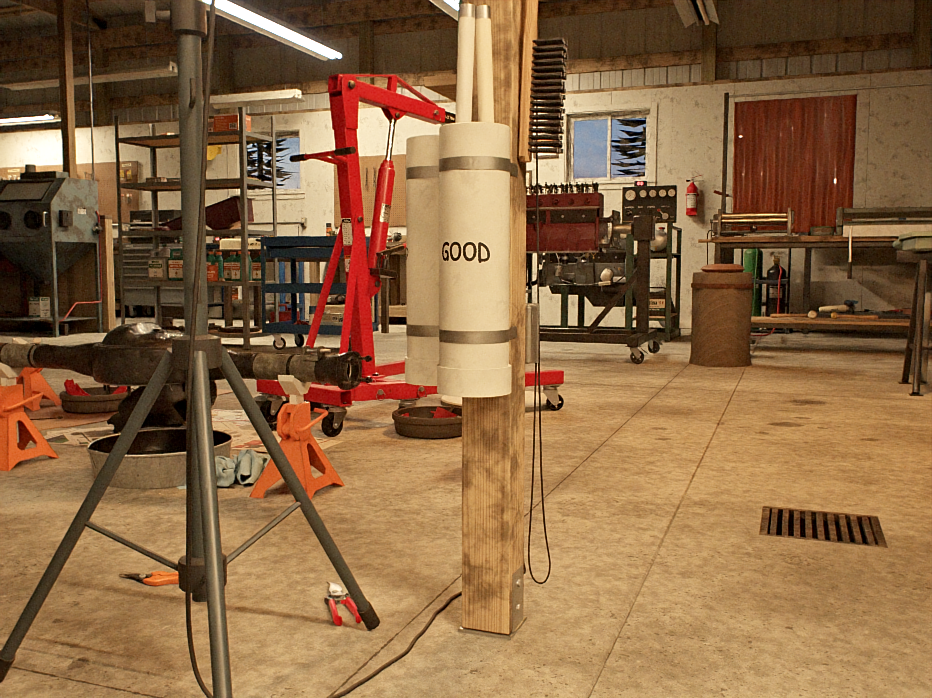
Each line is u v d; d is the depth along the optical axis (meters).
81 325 8.663
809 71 8.700
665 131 9.085
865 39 8.470
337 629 1.582
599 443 3.240
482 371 1.400
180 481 2.605
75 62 11.767
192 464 1.268
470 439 1.536
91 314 8.609
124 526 2.208
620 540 2.095
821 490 2.562
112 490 2.561
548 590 1.773
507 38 1.454
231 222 6.999
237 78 10.966
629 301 7.632
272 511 2.343
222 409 4.007
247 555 1.987
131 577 1.846
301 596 1.740
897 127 8.343
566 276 8.026
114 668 1.429
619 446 3.187
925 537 2.119
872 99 8.397
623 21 9.291
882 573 1.871
